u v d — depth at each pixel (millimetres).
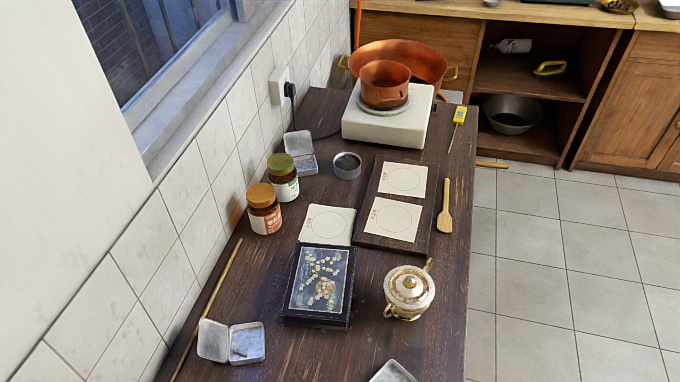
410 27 2142
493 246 2143
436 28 2115
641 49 1968
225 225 1153
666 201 2323
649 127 2212
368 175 1343
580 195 2364
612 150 2344
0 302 567
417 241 1143
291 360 952
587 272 2033
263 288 1076
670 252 2103
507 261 2081
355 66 1995
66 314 667
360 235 1160
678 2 1943
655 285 1983
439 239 1168
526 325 1859
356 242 1151
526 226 2225
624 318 1876
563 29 2453
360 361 947
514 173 2490
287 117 1496
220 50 1116
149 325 885
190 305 1038
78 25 614
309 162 1387
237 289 1076
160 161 874
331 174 1349
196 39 1072
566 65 2289
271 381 922
